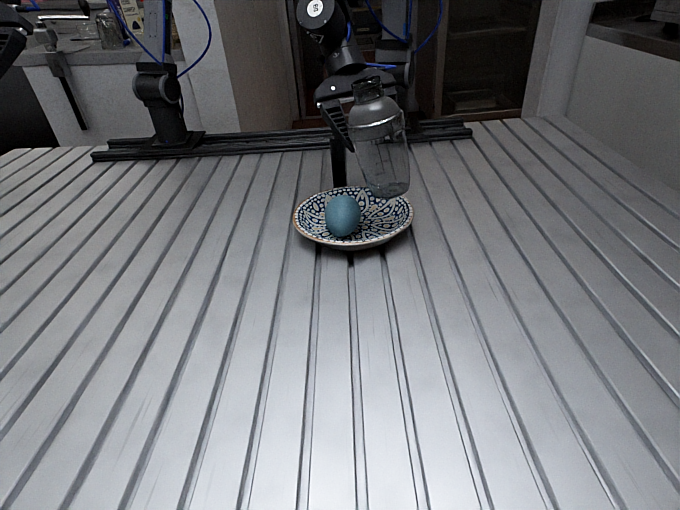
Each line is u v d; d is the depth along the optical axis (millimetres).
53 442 454
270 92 2825
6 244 784
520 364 489
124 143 1157
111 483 413
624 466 397
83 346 561
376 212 783
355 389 489
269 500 388
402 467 402
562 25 1622
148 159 1087
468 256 663
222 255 713
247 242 738
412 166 953
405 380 495
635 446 411
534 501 375
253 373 502
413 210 731
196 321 585
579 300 569
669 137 1258
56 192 959
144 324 586
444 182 877
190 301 618
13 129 2852
